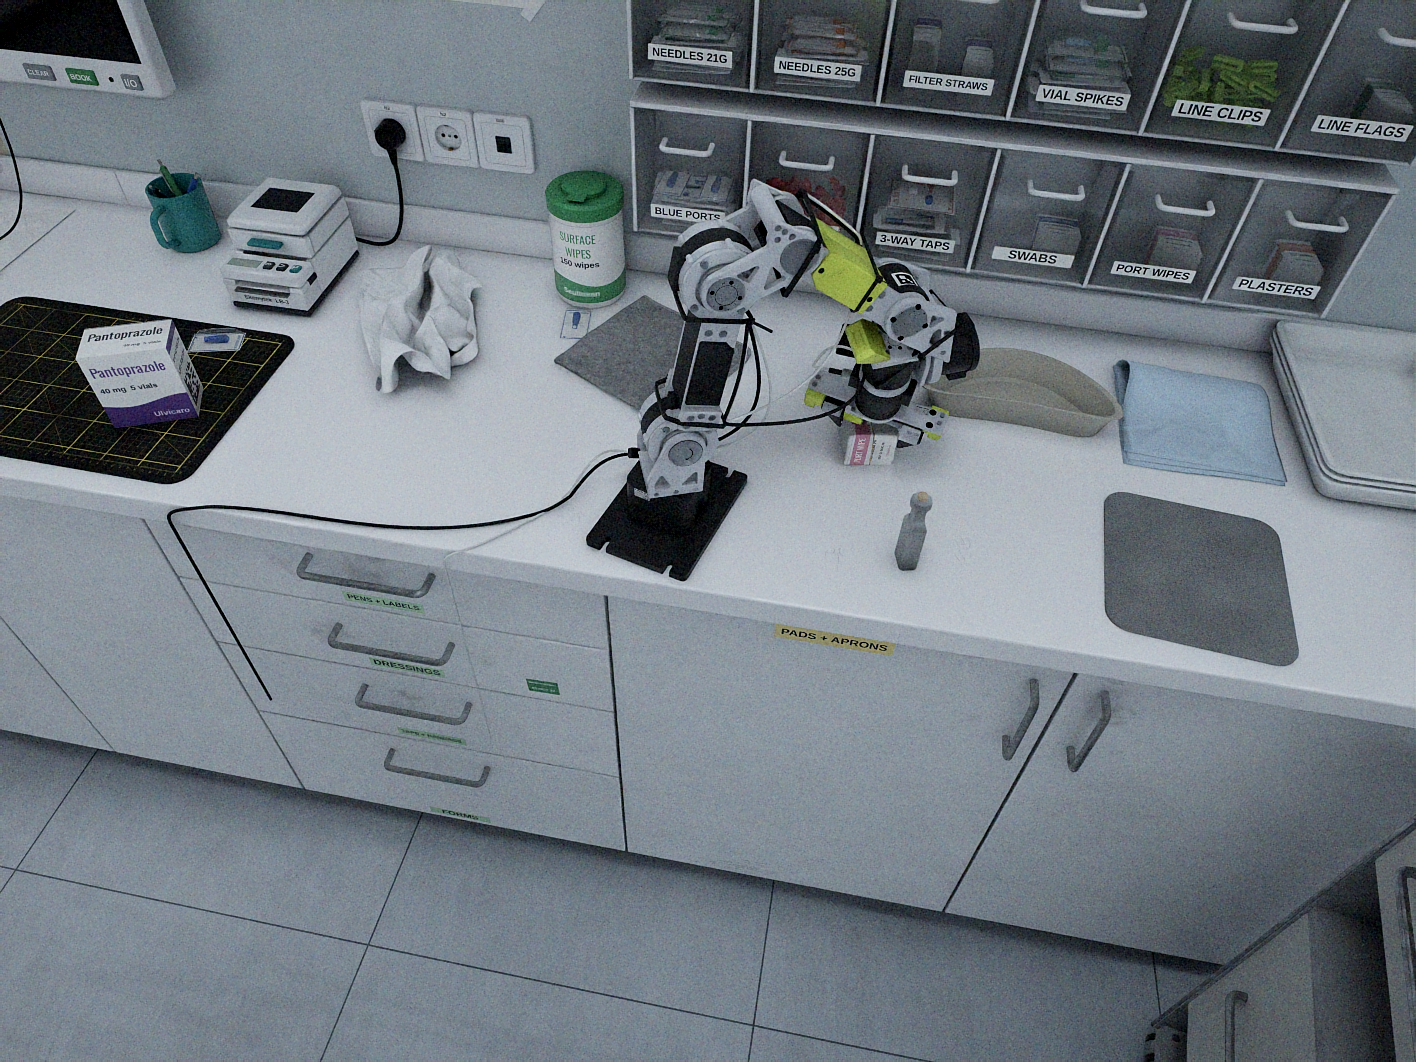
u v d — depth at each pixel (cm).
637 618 116.6
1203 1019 135.6
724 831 154.9
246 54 135.6
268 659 141.0
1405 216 122.7
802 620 106.9
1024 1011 161.6
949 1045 157.8
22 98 147.4
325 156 145.3
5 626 148.9
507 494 115.4
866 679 117.2
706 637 116.9
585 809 158.4
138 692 157.3
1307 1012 109.1
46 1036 154.5
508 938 167.2
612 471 118.6
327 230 138.1
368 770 162.9
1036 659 104.4
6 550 132.2
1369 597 108.5
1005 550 111.7
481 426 123.4
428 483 116.3
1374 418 126.3
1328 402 128.3
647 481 107.0
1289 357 127.9
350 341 134.5
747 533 112.3
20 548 131.1
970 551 111.4
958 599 106.6
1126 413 128.1
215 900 170.1
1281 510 117.4
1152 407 128.4
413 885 173.0
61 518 123.8
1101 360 136.6
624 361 131.9
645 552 108.6
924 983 164.2
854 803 140.3
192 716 160.2
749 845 157.0
